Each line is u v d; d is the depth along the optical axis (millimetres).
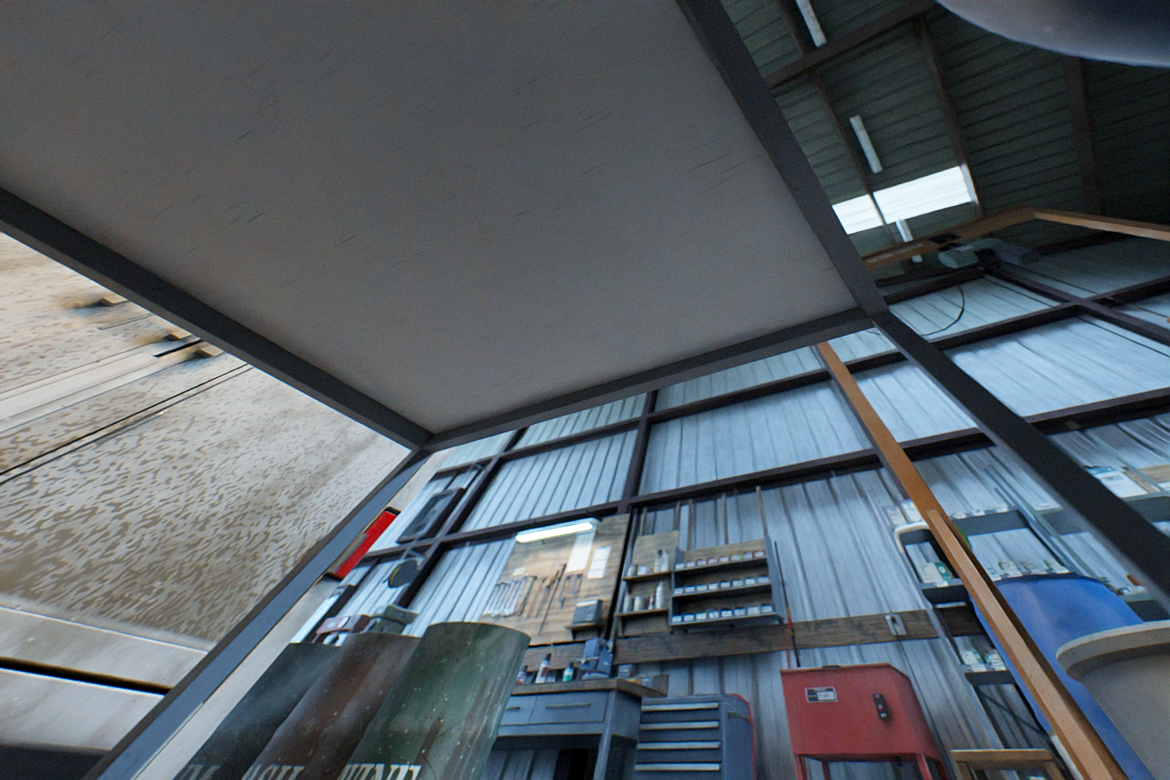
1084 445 2798
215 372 876
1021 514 2274
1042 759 937
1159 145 4372
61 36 396
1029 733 1775
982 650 2076
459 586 3946
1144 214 4880
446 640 1405
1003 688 1927
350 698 1387
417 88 414
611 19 374
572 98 415
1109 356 3385
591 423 5892
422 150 452
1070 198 4960
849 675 1839
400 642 1559
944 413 3525
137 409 753
